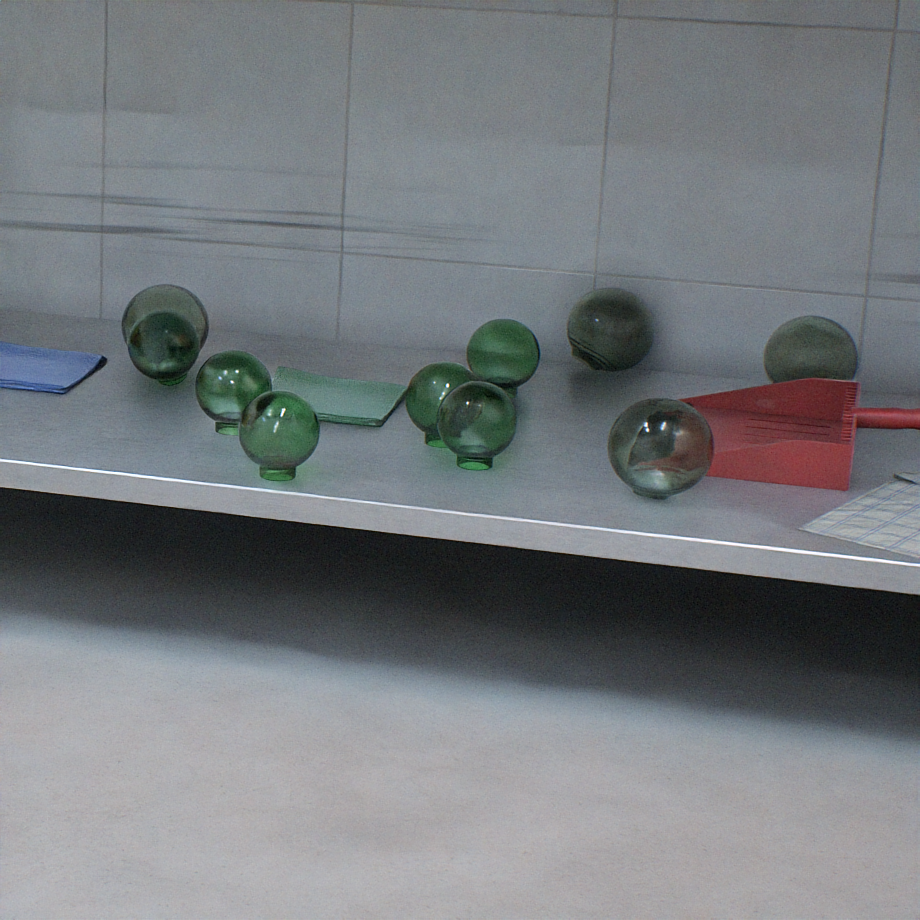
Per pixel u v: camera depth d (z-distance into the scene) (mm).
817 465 2400
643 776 2227
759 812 2158
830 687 2436
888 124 2704
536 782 2211
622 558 2282
